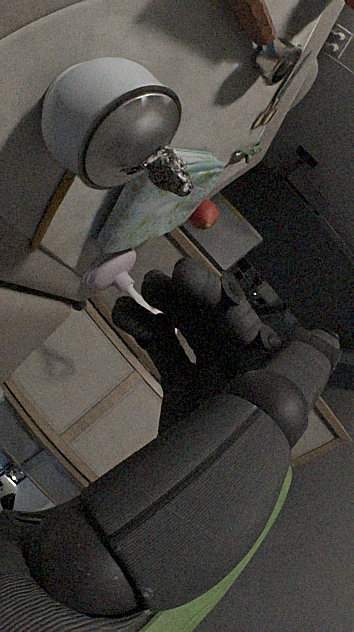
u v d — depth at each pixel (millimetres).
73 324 948
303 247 1722
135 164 155
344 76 730
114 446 838
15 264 287
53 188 231
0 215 202
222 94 269
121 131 129
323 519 1169
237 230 1308
